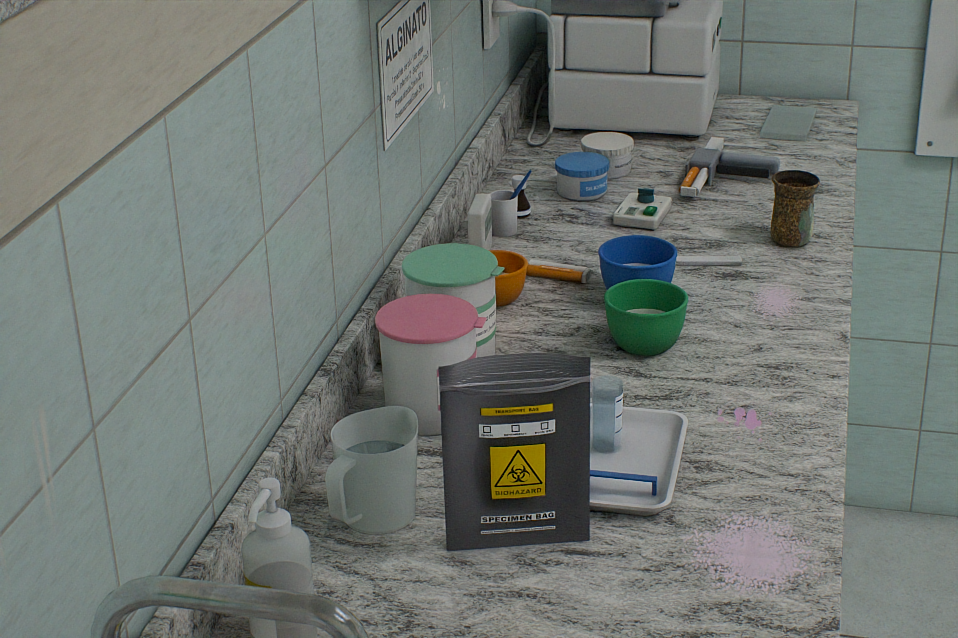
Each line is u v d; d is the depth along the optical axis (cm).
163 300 135.9
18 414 112.5
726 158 251.5
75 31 118.0
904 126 285.4
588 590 152.7
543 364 152.1
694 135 266.8
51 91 115.1
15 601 114.2
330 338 183.7
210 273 145.9
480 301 190.0
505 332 203.4
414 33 208.2
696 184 242.0
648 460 173.7
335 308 184.6
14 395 111.7
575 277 215.9
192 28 139.3
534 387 149.5
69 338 119.3
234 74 147.8
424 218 218.4
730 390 188.0
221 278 148.6
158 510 138.4
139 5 128.4
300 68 165.9
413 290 190.1
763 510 164.5
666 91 262.4
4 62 108.2
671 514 164.3
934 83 278.8
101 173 122.3
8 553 112.7
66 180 118.4
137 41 128.5
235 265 151.9
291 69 163.1
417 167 216.4
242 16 150.7
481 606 150.8
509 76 272.7
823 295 211.0
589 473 156.5
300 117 167.1
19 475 113.3
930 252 295.1
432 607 150.9
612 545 159.5
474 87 246.8
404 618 149.4
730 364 193.9
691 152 261.8
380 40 193.0
